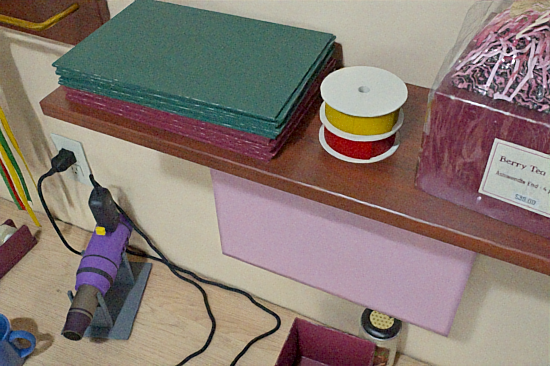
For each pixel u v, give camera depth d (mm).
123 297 1112
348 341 930
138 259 1190
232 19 667
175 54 612
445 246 633
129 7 693
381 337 899
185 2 727
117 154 1016
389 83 554
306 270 781
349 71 571
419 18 604
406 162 557
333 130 546
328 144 575
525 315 828
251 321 1078
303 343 988
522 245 479
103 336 1050
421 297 711
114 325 1066
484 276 813
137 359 1024
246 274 1089
